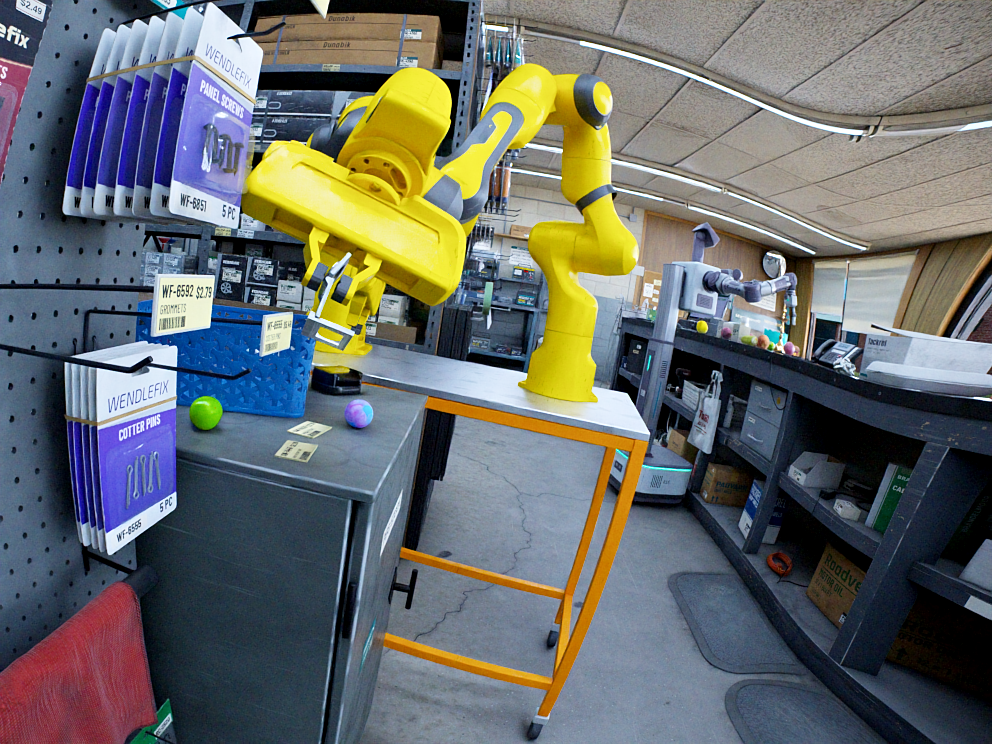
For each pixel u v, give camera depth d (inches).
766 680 42.88
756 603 61.91
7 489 12.93
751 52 71.70
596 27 89.88
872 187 110.54
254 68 14.01
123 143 11.70
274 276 72.58
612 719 42.00
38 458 14.37
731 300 109.94
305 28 66.21
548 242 42.61
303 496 19.13
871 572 40.05
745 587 67.72
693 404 119.61
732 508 95.31
